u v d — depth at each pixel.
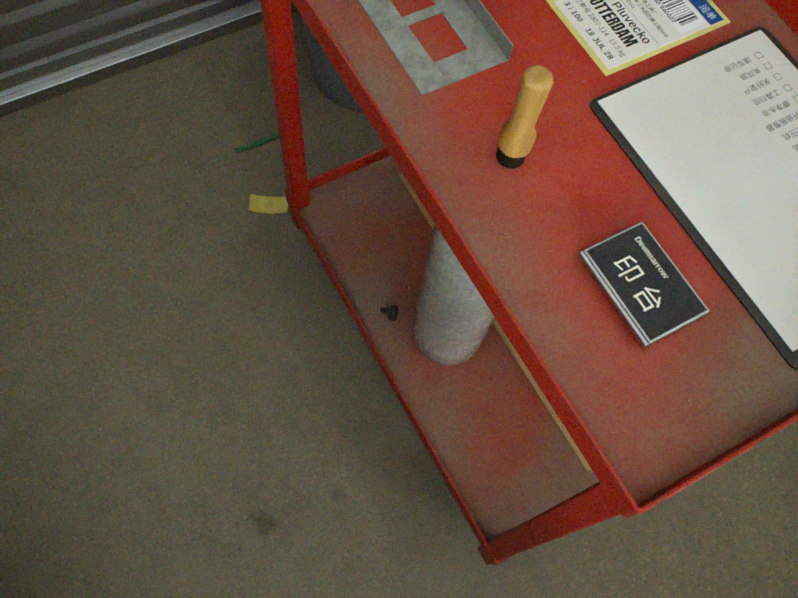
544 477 1.209
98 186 1.602
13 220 1.560
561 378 0.646
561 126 0.750
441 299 1.050
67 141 1.642
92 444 1.389
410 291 1.325
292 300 1.522
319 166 1.650
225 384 1.446
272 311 1.510
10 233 1.548
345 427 1.426
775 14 0.824
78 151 1.633
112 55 1.684
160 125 1.670
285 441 1.409
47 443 1.385
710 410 0.642
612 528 1.378
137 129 1.663
